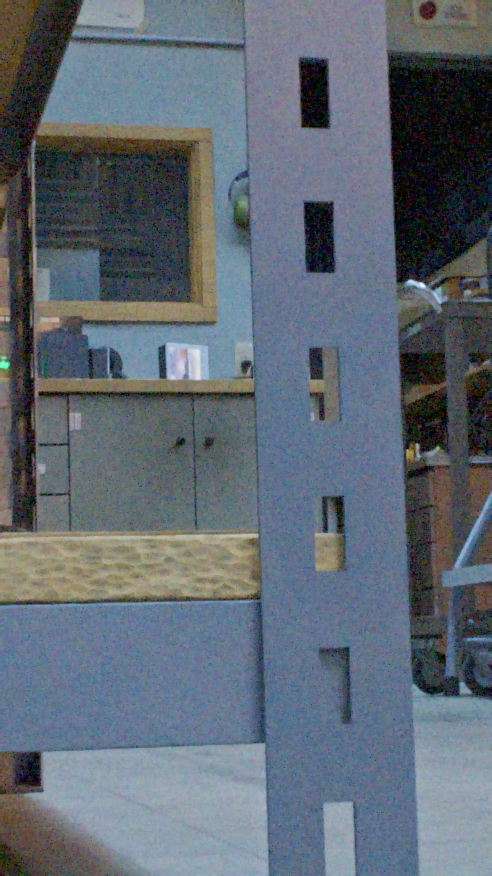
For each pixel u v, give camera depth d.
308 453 0.462
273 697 0.453
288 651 0.455
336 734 0.455
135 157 8.291
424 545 7.029
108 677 0.448
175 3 5.924
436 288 7.659
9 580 0.446
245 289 5.854
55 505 5.173
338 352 0.468
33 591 0.447
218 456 5.291
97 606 0.449
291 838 0.449
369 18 0.481
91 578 0.450
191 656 0.453
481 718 2.540
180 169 8.387
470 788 1.218
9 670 0.443
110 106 5.835
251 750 1.820
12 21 1.187
